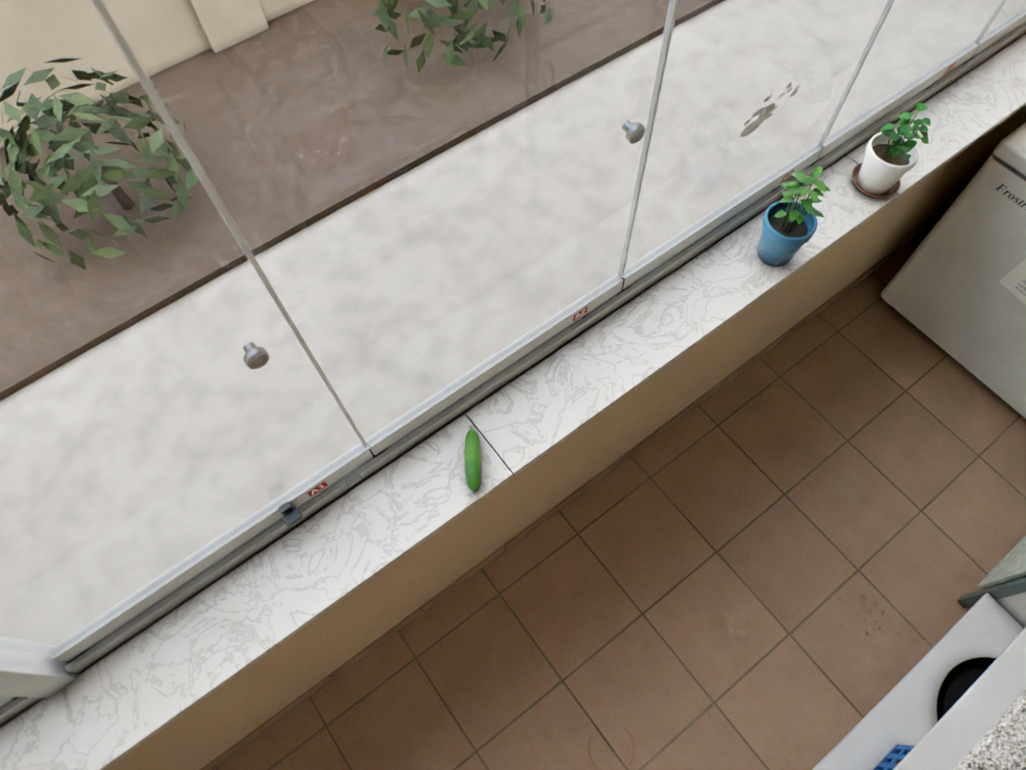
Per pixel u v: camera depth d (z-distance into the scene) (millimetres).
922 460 2331
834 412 2424
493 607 2150
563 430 1369
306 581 1245
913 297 2456
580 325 1449
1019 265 2044
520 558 2218
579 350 1453
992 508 2245
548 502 2119
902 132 1462
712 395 2469
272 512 1229
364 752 1969
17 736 1134
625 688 2030
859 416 2414
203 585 1241
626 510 2282
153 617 1209
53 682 1130
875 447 2358
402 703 2028
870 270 2632
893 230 2364
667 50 945
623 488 2317
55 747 1125
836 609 2114
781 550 2205
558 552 2224
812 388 2470
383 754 1966
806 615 2109
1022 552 1977
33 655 1099
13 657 1047
